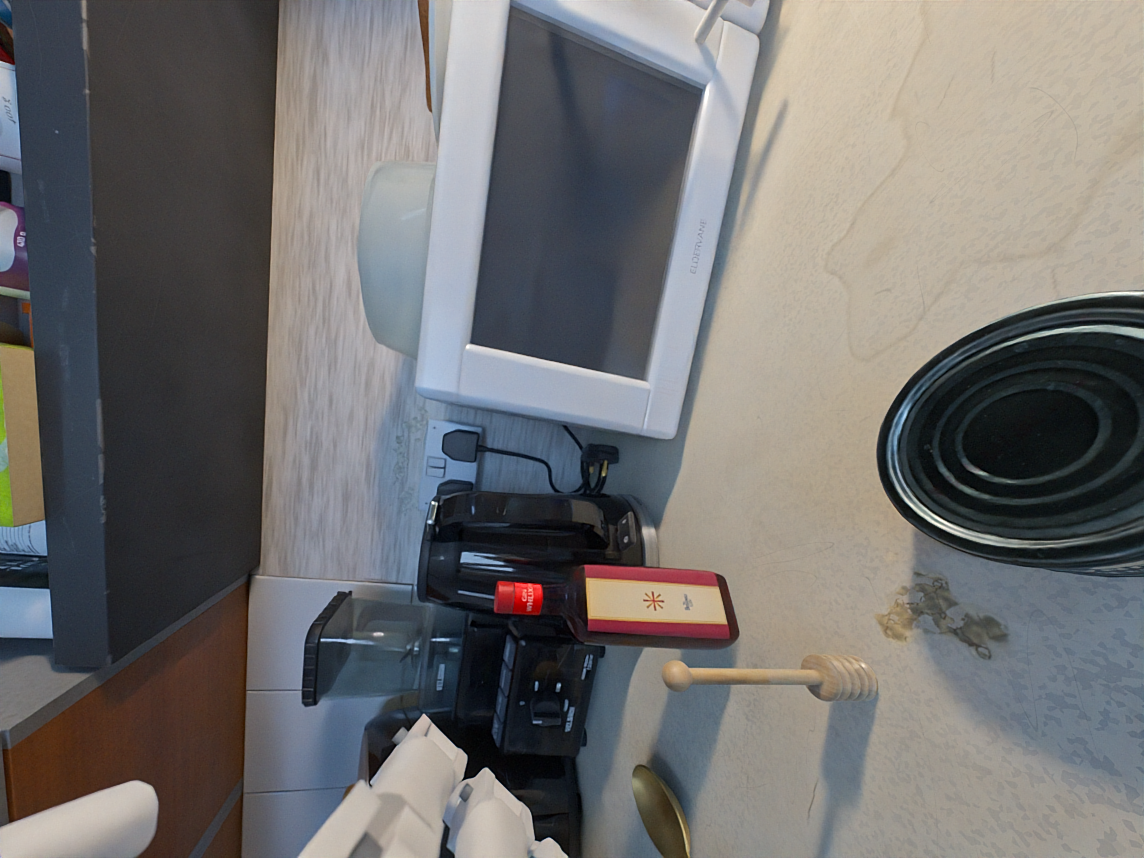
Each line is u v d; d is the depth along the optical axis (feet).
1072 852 0.372
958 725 0.466
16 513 0.938
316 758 2.096
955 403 0.432
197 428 1.324
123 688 1.214
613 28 0.879
